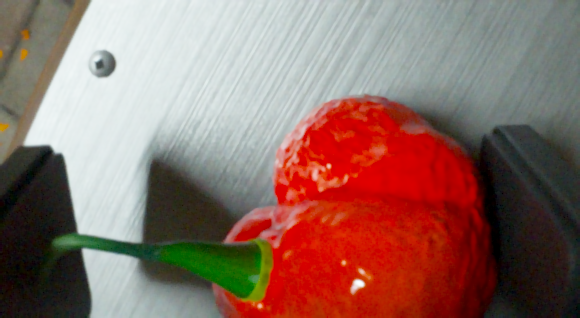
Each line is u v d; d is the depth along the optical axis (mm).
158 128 119
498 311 91
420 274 75
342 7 112
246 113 117
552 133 112
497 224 92
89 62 117
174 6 115
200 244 84
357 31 113
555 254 69
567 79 110
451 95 113
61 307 93
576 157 113
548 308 71
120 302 126
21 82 973
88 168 122
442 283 78
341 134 90
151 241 123
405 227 78
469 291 82
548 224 71
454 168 86
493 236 94
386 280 74
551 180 77
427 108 114
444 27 111
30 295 81
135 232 123
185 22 115
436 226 79
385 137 89
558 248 68
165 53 116
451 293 79
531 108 112
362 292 75
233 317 97
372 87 114
